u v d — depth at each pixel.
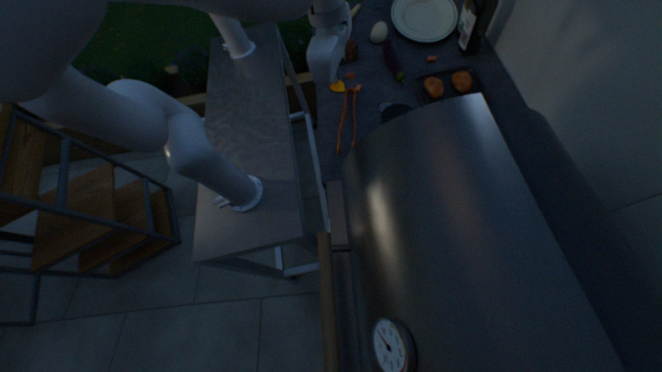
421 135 0.434
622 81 0.497
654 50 0.440
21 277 1.832
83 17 0.256
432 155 0.410
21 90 0.273
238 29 1.049
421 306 0.343
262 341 1.373
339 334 0.538
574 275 0.295
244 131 0.924
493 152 0.380
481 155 0.382
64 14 0.247
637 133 0.484
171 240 1.654
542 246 0.312
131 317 1.561
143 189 1.689
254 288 1.510
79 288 1.713
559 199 0.363
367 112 0.847
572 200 0.367
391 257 0.399
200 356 1.394
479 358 0.289
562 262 0.302
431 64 0.898
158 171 2.081
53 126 1.939
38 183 1.101
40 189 2.213
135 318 1.554
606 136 0.541
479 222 0.342
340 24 0.510
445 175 0.387
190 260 1.666
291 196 0.765
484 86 0.791
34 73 0.269
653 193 0.474
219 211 0.784
